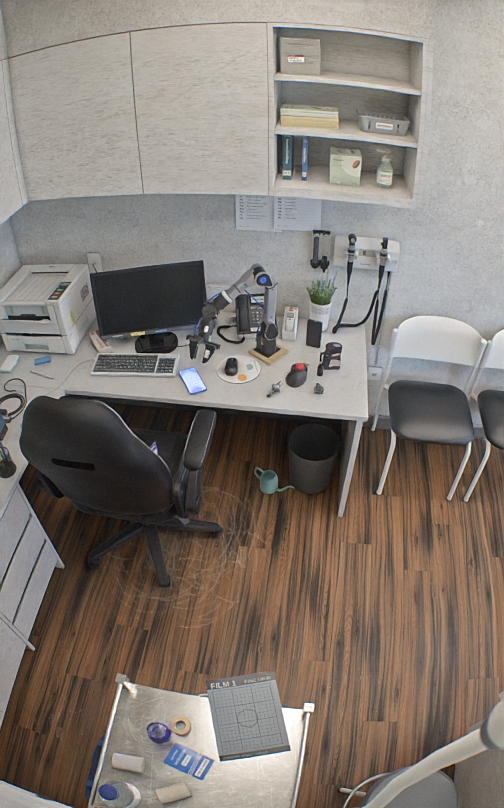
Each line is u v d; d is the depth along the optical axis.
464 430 2.372
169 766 1.075
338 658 2.078
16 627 1.943
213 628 2.205
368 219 2.170
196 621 2.230
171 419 3.142
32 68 1.519
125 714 1.180
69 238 2.466
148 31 1.404
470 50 1.474
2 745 1.725
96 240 2.458
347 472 2.364
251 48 1.429
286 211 2.209
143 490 1.748
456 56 1.515
